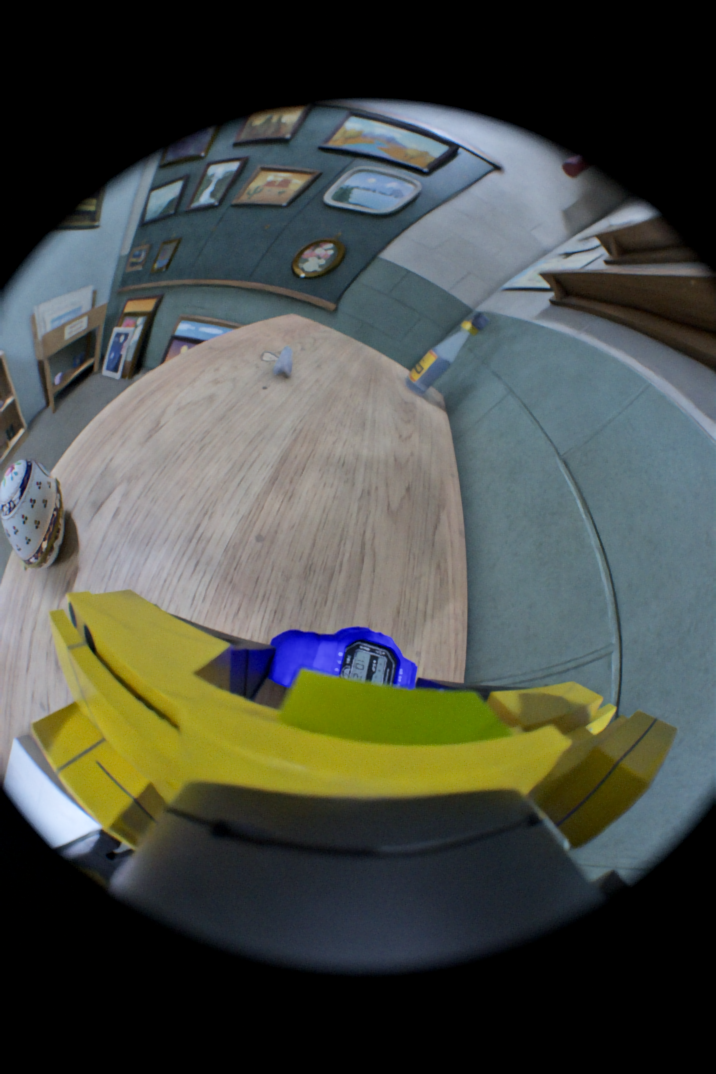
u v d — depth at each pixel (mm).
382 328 915
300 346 343
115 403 125
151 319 608
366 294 755
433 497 310
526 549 221
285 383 269
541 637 164
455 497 342
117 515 112
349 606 186
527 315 317
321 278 666
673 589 50
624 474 122
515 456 281
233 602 144
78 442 87
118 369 734
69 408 429
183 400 179
